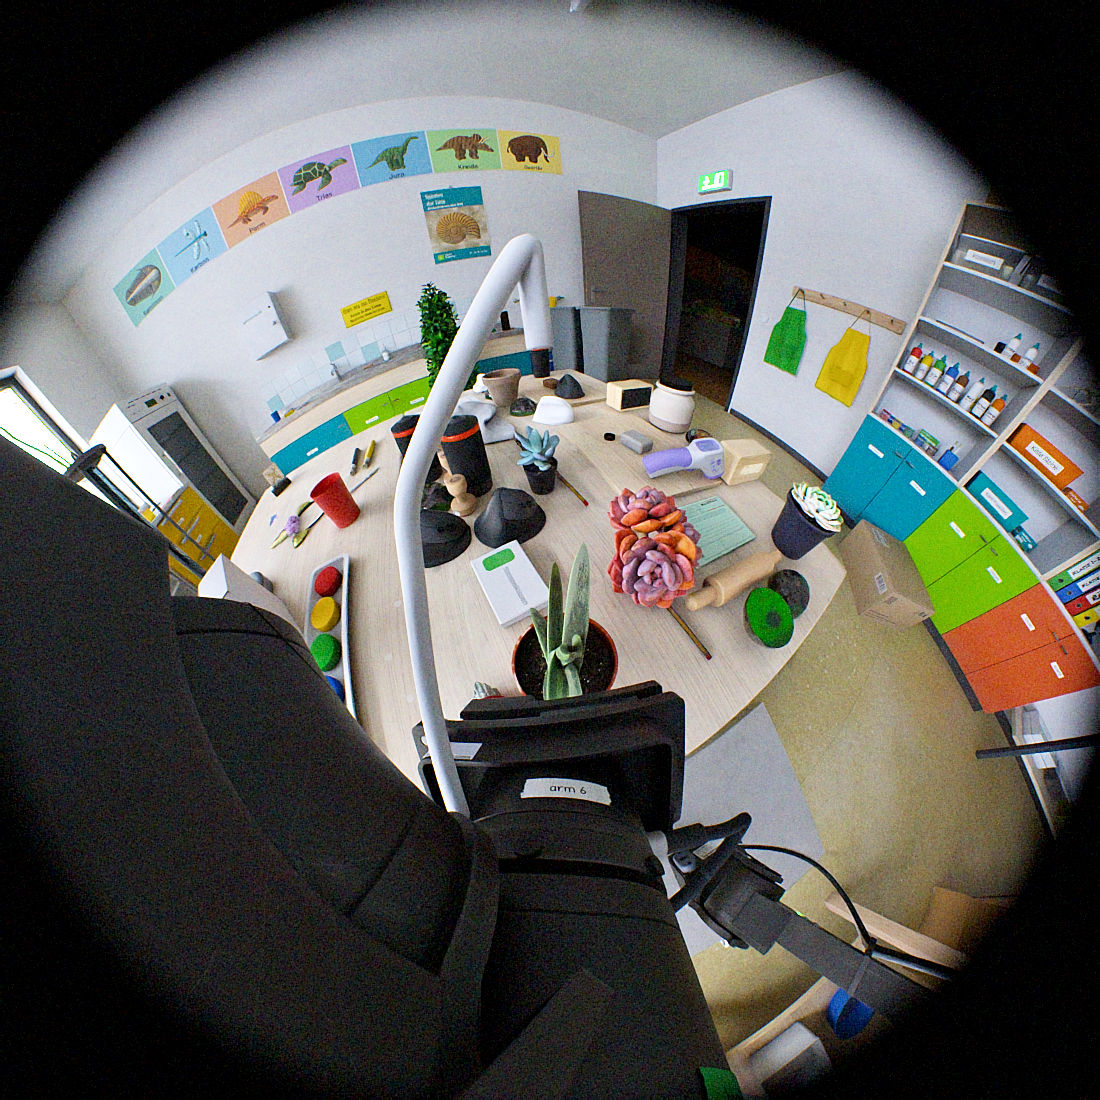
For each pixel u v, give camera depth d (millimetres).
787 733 524
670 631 270
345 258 783
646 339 2067
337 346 1320
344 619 300
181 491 770
